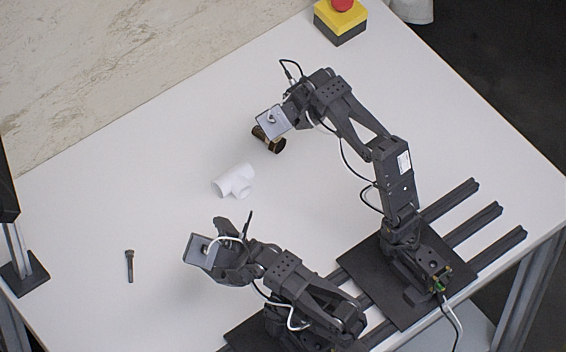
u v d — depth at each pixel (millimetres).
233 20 2309
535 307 2535
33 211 2183
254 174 2214
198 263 1901
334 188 2228
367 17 2430
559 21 3497
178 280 2124
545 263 2363
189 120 2293
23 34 1969
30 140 2168
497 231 2194
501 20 3492
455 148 2281
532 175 2256
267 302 1922
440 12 3500
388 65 2372
